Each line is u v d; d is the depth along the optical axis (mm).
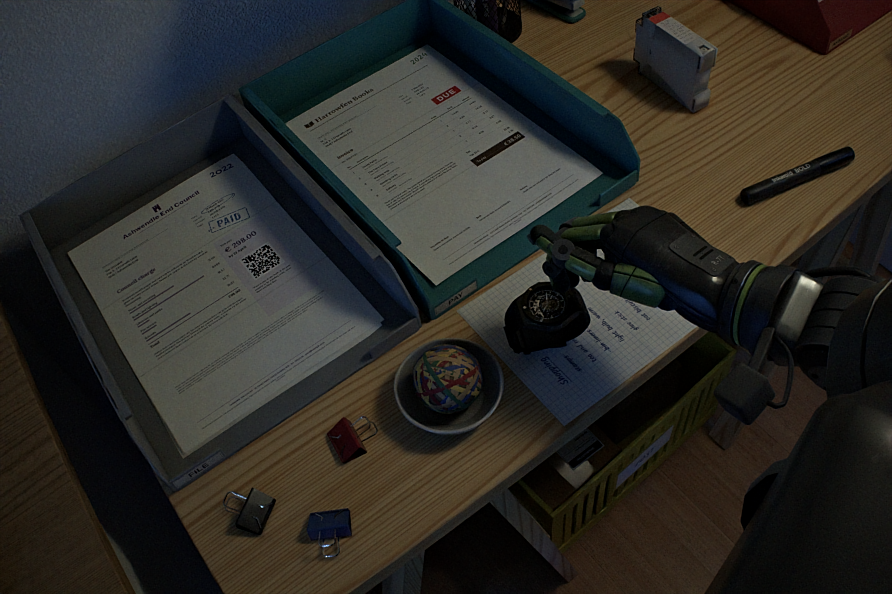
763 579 148
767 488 234
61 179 842
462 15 883
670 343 680
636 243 554
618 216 579
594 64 907
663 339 683
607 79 889
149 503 982
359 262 768
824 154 787
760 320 505
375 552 603
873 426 162
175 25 811
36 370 826
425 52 941
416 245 768
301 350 713
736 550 190
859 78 849
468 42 912
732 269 543
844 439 162
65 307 700
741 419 448
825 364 475
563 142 831
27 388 707
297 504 634
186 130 845
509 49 837
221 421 679
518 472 637
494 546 1318
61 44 747
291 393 691
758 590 147
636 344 683
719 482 1333
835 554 148
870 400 168
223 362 716
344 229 714
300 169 765
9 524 627
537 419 654
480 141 843
